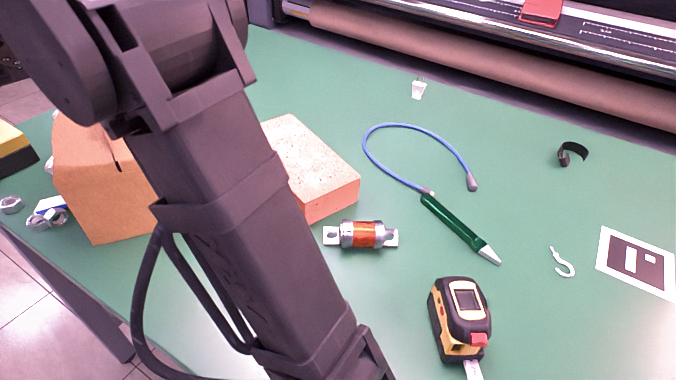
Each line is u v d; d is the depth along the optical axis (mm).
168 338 408
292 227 215
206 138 172
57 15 126
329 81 845
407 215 559
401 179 607
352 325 259
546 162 671
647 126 981
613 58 787
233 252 192
